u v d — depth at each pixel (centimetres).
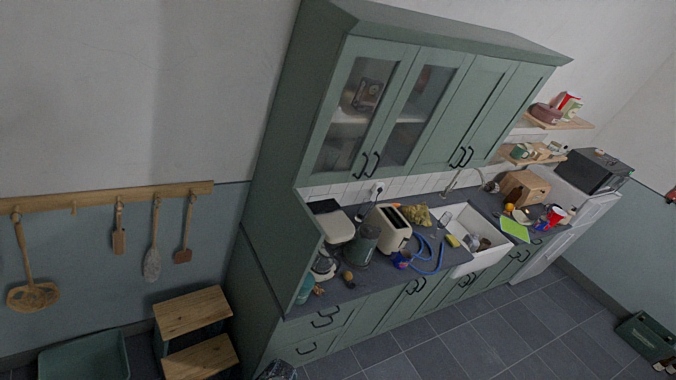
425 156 182.3
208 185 174.3
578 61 259.9
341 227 172.6
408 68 137.2
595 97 311.4
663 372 320.4
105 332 208.3
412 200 268.6
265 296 180.9
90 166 142.5
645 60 308.2
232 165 175.5
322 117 133.4
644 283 346.1
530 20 206.7
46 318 184.9
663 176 330.6
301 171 147.2
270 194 169.4
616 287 364.2
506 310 329.2
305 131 140.1
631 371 311.3
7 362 190.0
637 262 349.4
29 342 190.5
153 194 162.9
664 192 330.7
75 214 142.0
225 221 199.0
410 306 254.6
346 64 122.8
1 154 124.9
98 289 188.4
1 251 148.8
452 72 153.1
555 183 314.7
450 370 264.8
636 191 346.8
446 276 244.9
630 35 269.3
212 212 189.9
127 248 179.2
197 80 139.9
